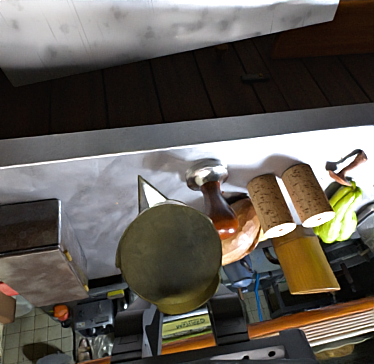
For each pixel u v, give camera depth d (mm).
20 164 328
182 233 214
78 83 599
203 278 217
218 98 606
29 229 365
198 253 216
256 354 177
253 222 472
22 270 383
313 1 430
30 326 2367
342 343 711
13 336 2321
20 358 2248
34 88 585
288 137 388
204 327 2180
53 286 456
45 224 371
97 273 657
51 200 390
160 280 214
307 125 393
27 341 2310
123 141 355
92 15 384
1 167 325
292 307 2333
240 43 716
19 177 344
